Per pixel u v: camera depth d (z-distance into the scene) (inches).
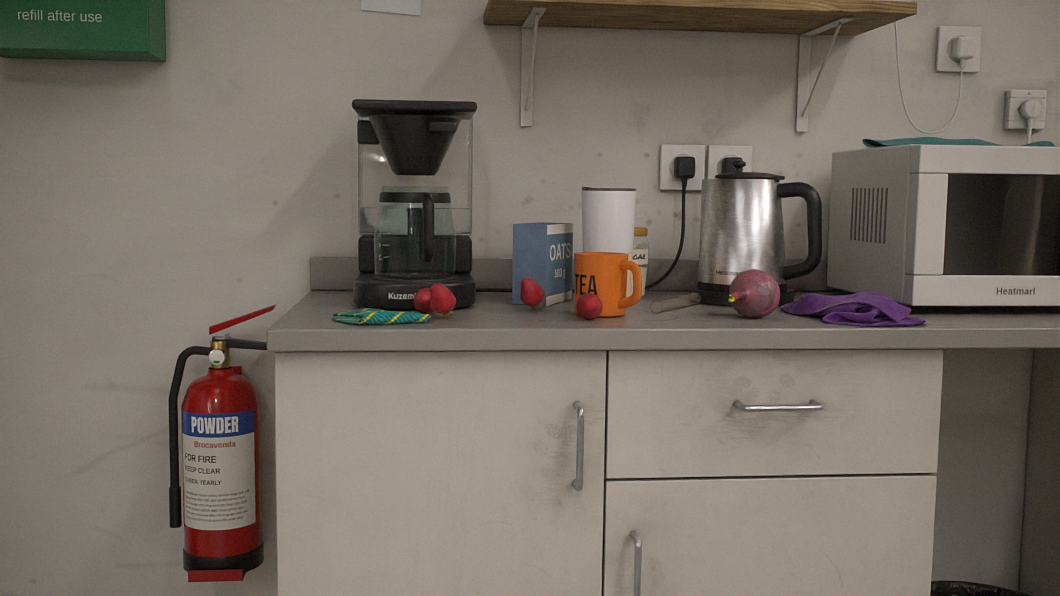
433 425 53.92
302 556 53.90
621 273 57.88
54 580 72.33
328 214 71.74
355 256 72.24
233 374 68.44
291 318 55.82
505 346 52.82
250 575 73.79
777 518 56.52
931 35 75.05
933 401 56.79
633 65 72.95
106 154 69.75
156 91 69.67
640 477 55.44
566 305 63.96
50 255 70.04
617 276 57.70
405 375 53.49
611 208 62.30
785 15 66.30
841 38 74.36
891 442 56.77
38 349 70.59
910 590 57.81
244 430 67.32
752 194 64.33
